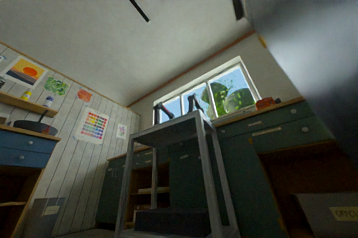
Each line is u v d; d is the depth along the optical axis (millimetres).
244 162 965
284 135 889
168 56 2516
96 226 1692
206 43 2336
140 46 2318
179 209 875
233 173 979
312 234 741
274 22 240
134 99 3580
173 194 1198
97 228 1694
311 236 713
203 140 766
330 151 992
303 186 1135
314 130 811
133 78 2940
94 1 1756
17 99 1402
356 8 101
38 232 1170
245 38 2207
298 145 836
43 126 1283
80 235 1420
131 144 1122
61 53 2351
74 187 1692
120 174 1778
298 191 1140
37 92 1705
